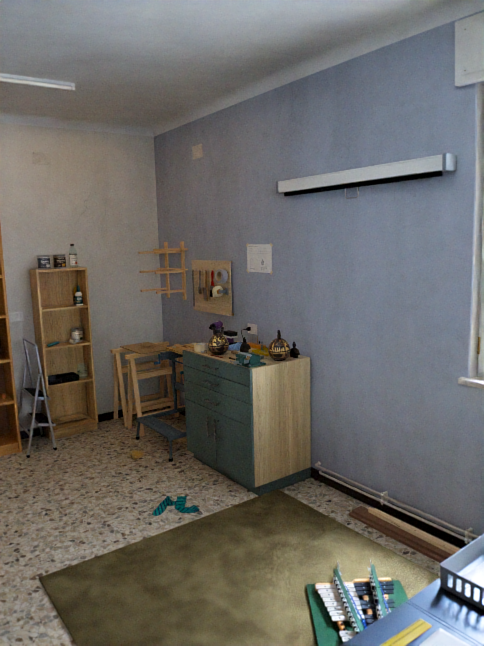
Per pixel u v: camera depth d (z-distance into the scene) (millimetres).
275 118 3620
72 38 2762
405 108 2771
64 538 2998
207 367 3613
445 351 2745
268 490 3487
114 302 5015
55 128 4517
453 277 2660
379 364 3118
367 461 3279
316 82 3270
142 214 5089
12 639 2193
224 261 4275
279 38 2870
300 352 3683
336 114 3168
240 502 3384
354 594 2351
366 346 3186
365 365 3209
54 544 2936
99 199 4820
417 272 2833
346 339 3314
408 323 2917
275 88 3584
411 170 2686
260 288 3971
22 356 4559
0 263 4086
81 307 4583
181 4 2416
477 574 1358
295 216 3569
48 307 4542
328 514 3196
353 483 3326
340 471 3485
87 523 3163
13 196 4376
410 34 2687
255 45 2966
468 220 2557
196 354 3802
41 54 2971
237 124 3975
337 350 3388
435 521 2906
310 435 3667
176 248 4740
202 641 2156
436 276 2740
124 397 4896
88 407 4907
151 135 5053
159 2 2386
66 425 4667
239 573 2621
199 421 3876
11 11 2399
